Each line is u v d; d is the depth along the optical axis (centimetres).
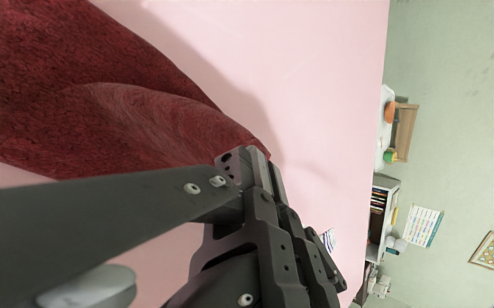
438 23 89.6
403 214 167.0
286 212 8.1
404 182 147.8
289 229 7.8
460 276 179.8
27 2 8.5
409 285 226.4
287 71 22.4
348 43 31.1
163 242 16.6
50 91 9.8
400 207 163.9
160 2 12.3
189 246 18.6
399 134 114.4
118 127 10.6
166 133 10.4
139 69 11.9
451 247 164.3
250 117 20.1
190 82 14.2
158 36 12.7
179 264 18.3
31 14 8.7
